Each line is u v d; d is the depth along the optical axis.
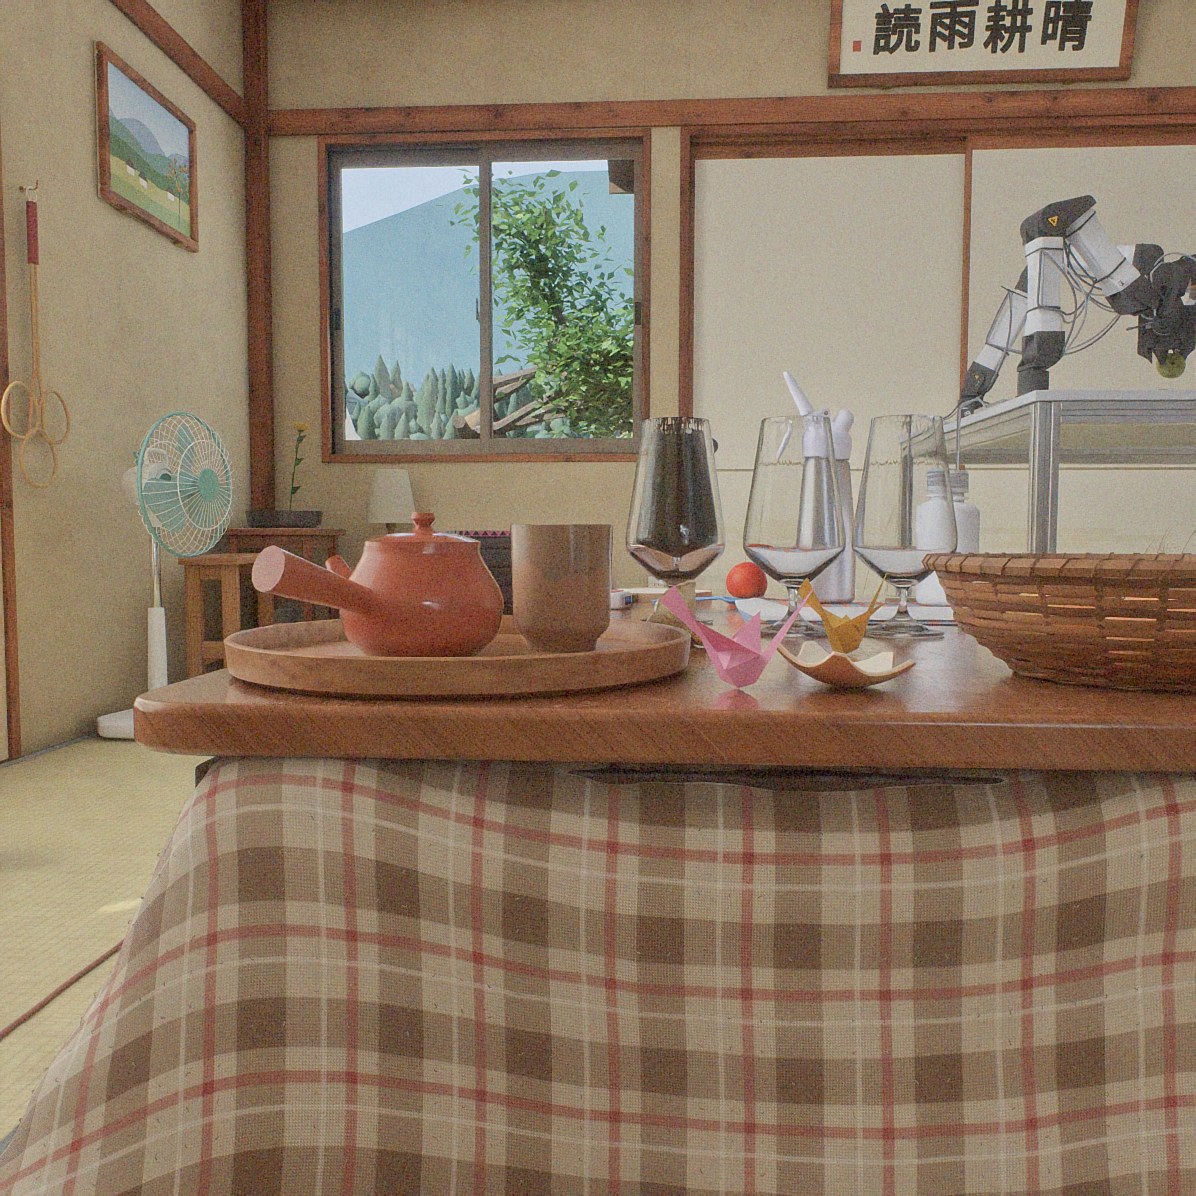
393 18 3.373
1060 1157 0.512
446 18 3.361
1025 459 2.958
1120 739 0.500
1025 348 2.218
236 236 3.314
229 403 3.270
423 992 0.530
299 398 3.470
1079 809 0.518
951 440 2.504
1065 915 0.515
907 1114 0.523
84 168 2.456
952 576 0.628
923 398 3.394
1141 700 0.549
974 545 1.262
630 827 0.536
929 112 3.266
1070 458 2.952
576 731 0.517
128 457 2.663
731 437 3.443
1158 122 3.230
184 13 2.952
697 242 3.412
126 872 1.468
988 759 0.504
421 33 3.370
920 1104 0.523
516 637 0.803
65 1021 1.017
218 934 0.517
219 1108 0.499
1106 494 3.340
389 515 3.258
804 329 3.406
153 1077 0.499
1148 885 0.508
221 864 0.525
